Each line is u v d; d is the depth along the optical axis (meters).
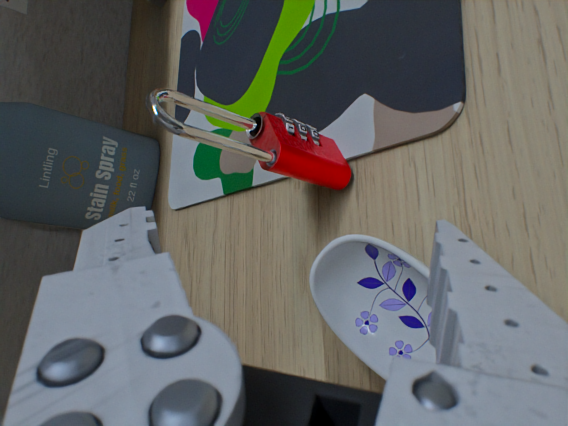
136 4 0.510
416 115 0.182
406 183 0.184
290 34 0.259
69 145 0.336
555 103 0.144
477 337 0.058
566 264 0.135
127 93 0.487
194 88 0.349
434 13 0.182
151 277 0.056
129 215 0.108
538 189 0.144
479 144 0.162
